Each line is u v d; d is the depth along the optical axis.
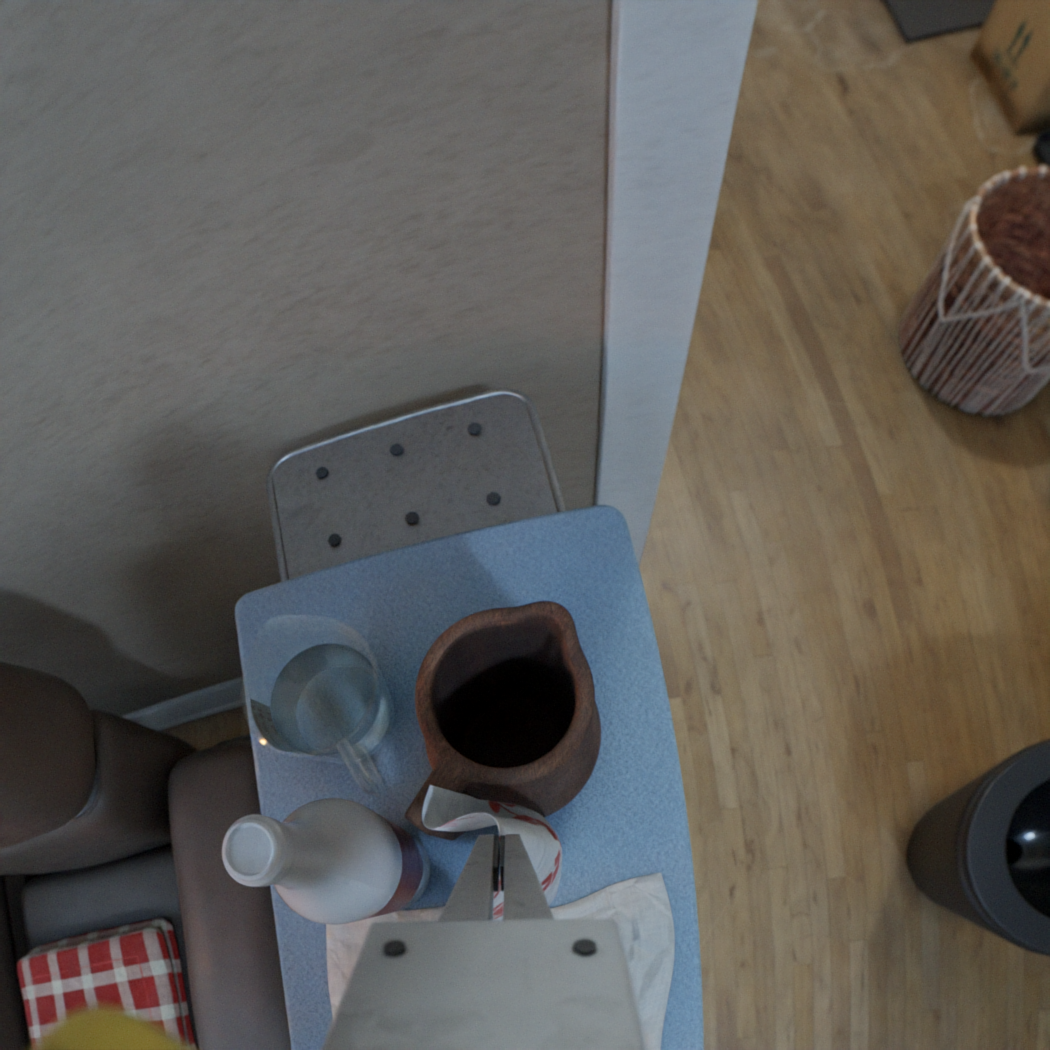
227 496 0.721
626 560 0.434
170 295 0.392
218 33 0.183
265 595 0.563
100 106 0.218
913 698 0.919
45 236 0.310
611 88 0.203
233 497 0.725
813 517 0.937
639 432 0.572
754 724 1.077
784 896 1.100
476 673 0.433
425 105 0.232
